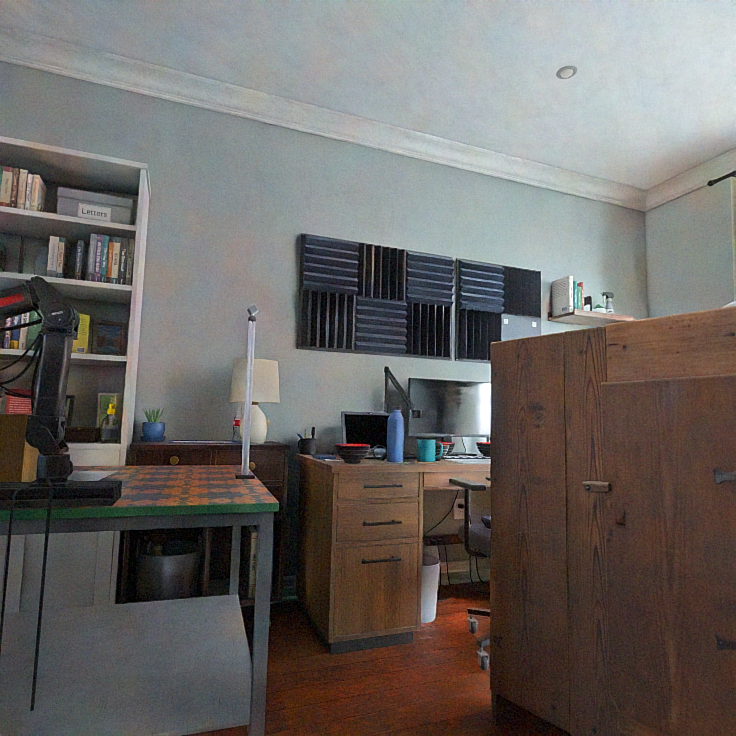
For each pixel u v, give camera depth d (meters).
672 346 1.203
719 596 1.069
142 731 1.101
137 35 2.250
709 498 1.098
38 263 2.018
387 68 2.419
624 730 1.219
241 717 1.162
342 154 2.861
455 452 2.834
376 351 2.811
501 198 3.244
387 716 1.566
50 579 1.925
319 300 2.698
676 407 1.164
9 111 2.279
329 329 2.719
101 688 1.269
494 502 1.569
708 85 2.481
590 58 2.319
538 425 1.469
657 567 1.168
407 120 2.834
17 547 1.889
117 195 2.389
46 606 1.914
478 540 2.029
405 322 2.855
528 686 1.428
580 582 1.334
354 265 2.783
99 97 2.421
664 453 1.176
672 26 2.121
